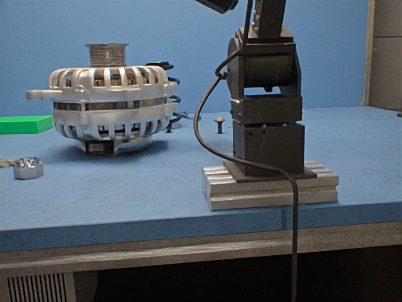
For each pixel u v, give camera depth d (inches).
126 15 60.69
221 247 23.42
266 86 23.92
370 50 65.43
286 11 63.26
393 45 70.50
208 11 61.92
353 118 54.65
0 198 26.01
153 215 22.29
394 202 23.30
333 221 23.12
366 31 65.28
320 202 23.30
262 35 22.22
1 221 22.12
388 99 72.64
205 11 61.87
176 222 22.03
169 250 23.18
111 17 60.51
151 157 35.92
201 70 63.80
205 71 63.91
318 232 23.61
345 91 67.30
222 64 22.71
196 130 22.99
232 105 24.45
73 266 22.33
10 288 37.88
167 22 61.59
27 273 22.12
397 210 23.44
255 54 22.57
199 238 22.83
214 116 60.95
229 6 37.26
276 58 22.72
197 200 24.46
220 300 47.56
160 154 36.98
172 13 61.38
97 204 24.32
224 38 63.10
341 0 63.86
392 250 58.38
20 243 21.29
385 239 24.24
